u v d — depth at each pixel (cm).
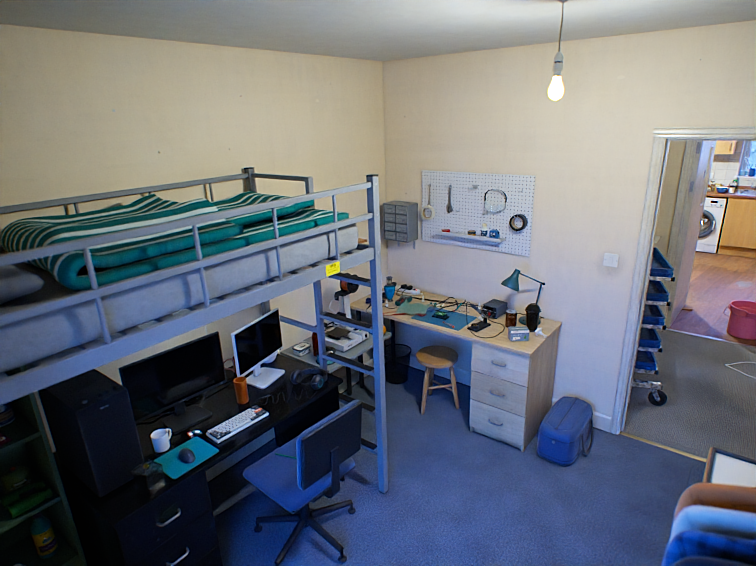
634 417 362.3
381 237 414.9
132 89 234.6
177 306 170.3
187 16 188.4
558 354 355.3
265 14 189.4
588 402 351.7
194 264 167.0
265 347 284.2
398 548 259.9
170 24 203.0
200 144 267.7
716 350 456.1
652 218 293.2
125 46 228.7
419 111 368.0
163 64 244.1
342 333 345.7
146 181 247.8
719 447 327.9
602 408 346.5
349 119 357.8
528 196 333.3
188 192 267.2
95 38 218.3
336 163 355.2
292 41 260.2
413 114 371.8
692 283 627.3
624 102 285.0
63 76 211.2
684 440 335.8
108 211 213.3
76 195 223.5
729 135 259.0
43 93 206.6
